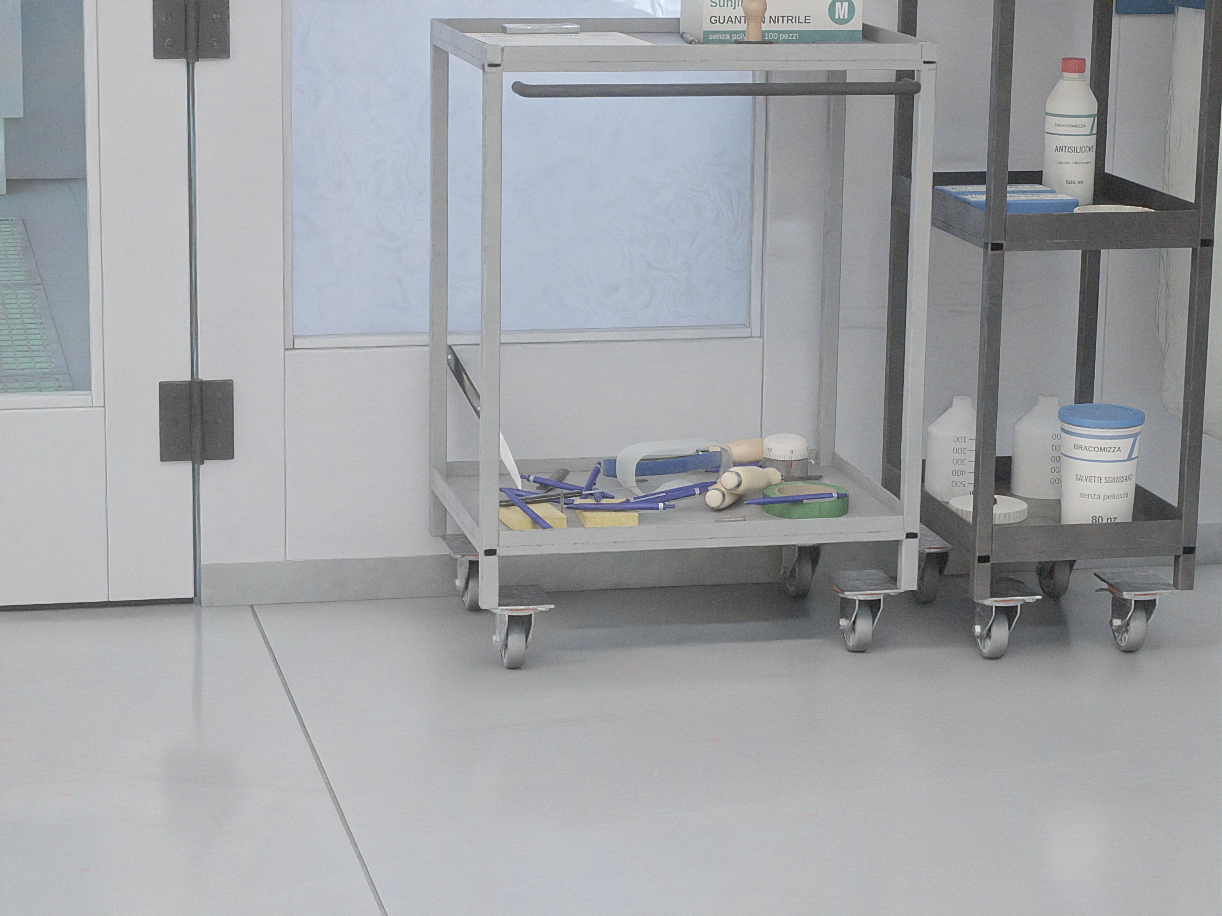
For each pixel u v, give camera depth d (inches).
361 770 143.35
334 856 132.18
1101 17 169.22
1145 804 140.39
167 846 133.06
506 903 127.10
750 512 162.93
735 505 164.39
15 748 145.70
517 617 158.72
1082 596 175.10
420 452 171.12
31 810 137.28
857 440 176.51
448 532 172.44
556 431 172.55
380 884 129.00
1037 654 163.62
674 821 137.17
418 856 132.34
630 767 144.37
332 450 170.02
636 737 148.78
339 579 171.50
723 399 174.26
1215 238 178.62
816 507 161.36
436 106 164.76
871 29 164.38
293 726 149.63
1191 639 166.87
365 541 171.52
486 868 131.04
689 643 164.63
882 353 175.72
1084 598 174.69
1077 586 177.20
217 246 166.28
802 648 164.04
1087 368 173.42
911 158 168.61
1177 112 176.48
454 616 169.05
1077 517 160.97
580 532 155.84
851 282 174.43
